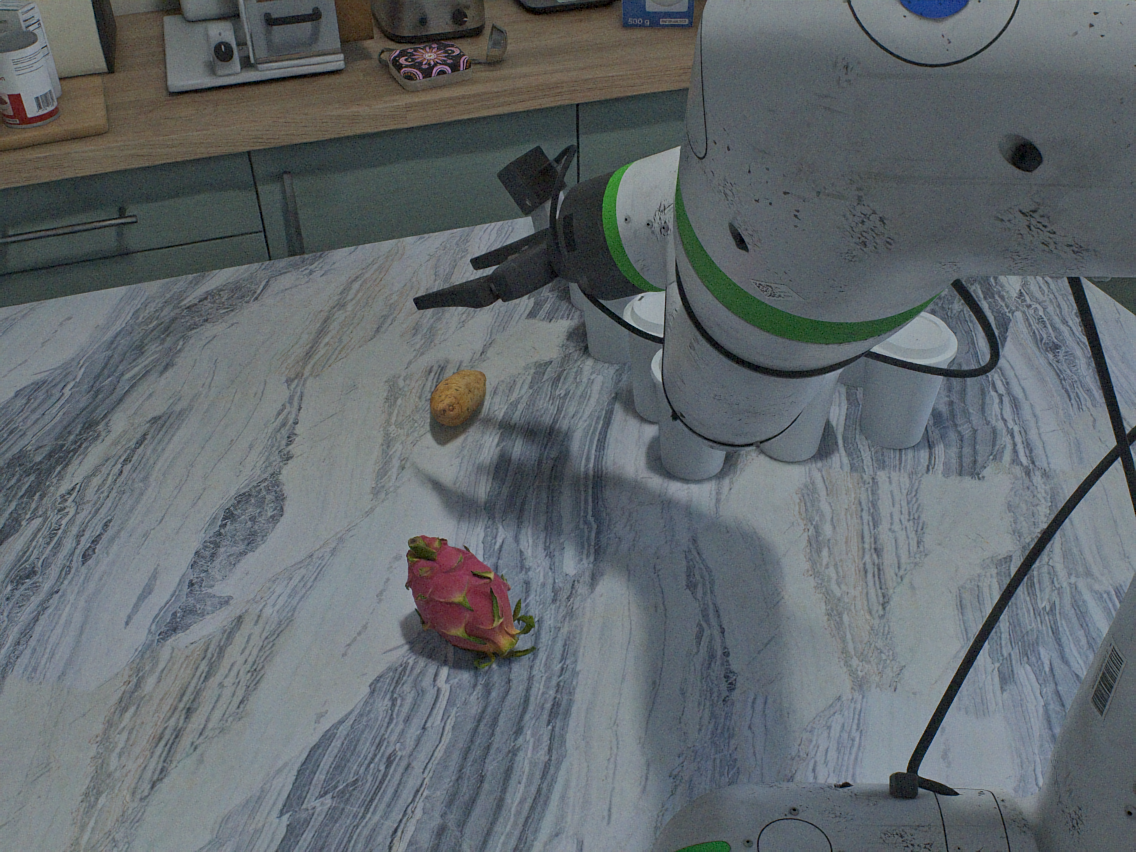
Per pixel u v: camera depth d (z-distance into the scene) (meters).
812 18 0.302
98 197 1.543
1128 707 0.455
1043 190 0.313
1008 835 0.509
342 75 1.650
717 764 0.855
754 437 0.735
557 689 0.916
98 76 1.625
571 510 1.090
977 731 0.873
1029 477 1.116
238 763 0.863
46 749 0.875
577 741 0.875
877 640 0.951
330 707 0.905
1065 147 0.304
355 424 1.207
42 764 0.864
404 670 0.935
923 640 0.949
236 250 1.656
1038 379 1.249
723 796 0.541
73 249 1.576
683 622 0.972
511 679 0.925
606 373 1.274
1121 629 0.466
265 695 0.916
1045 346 1.302
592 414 1.213
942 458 1.142
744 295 0.423
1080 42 0.295
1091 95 0.298
